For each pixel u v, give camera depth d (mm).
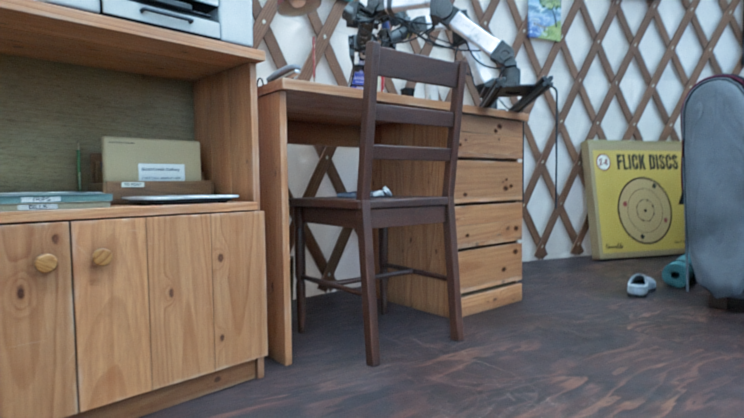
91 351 922
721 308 1816
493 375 1219
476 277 1795
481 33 1622
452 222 1486
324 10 2130
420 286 1847
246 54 1129
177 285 1038
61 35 952
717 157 1696
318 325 1671
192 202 1184
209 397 1113
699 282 1762
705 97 1714
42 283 862
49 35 953
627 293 2090
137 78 1283
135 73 1279
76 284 901
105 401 942
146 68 1226
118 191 1120
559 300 1981
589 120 3136
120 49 1054
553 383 1166
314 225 2126
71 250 899
